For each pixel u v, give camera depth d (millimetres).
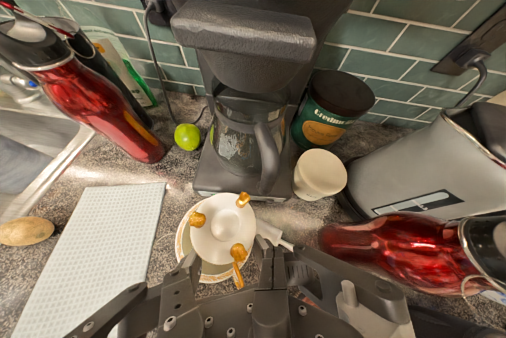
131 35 324
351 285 61
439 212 198
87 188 279
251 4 68
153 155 300
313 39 57
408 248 124
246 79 120
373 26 266
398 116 431
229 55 100
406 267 125
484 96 353
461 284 95
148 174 310
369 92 283
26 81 327
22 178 391
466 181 161
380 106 409
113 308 64
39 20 138
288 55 60
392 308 51
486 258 88
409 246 124
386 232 142
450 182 171
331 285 71
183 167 326
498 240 87
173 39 321
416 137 203
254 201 304
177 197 293
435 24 255
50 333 189
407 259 124
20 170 383
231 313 55
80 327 56
